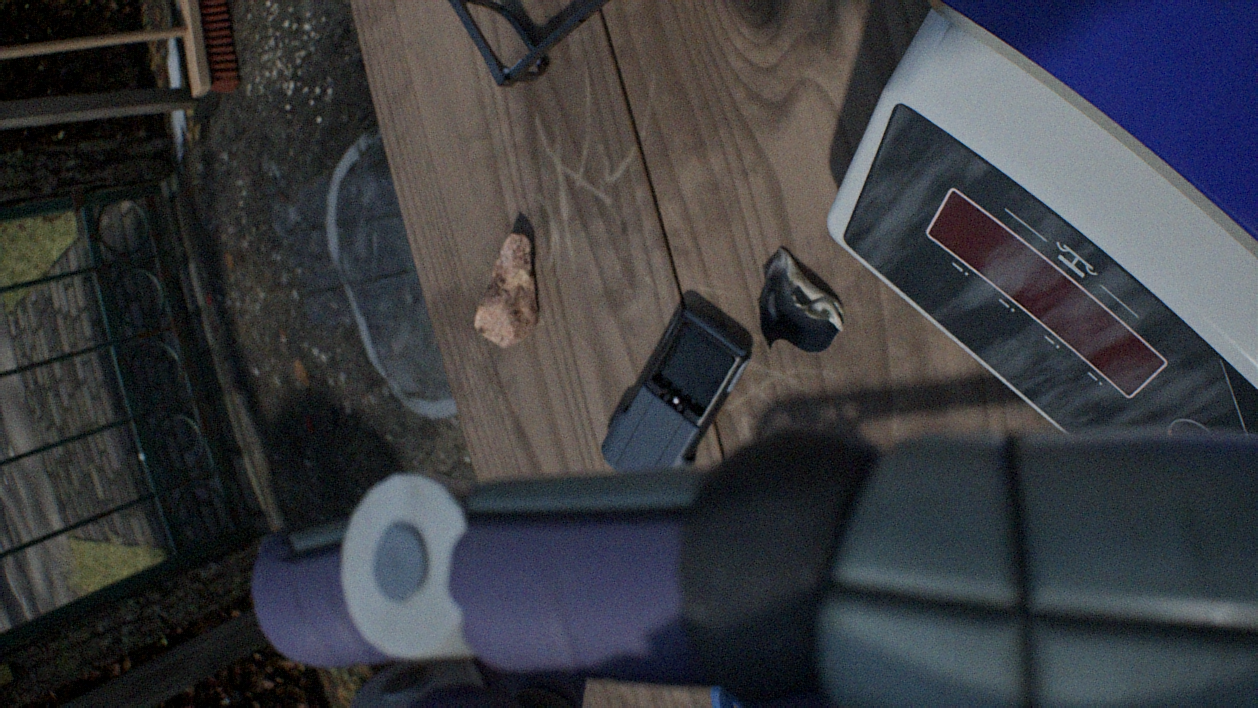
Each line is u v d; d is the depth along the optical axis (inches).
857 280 13.90
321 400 71.56
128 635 64.82
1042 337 10.43
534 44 16.30
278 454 77.81
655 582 2.20
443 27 17.53
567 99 16.23
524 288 17.32
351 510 72.90
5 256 122.44
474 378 19.27
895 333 13.73
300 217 67.79
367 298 65.04
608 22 15.34
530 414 18.58
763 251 14.74
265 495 81.25
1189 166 7.09
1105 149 8.38
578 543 2.37
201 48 65.94
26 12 66.30
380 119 19.17
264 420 77.88
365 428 68.87
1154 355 9.06
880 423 14.22
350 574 2.84
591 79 15.83
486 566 2.51
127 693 56.04
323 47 62.07
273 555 3.21
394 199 61.00
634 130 15.66
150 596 67.99
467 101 17.61
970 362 13.09
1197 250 7.97
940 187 10.25
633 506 2.35
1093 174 8.56
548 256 17.34
